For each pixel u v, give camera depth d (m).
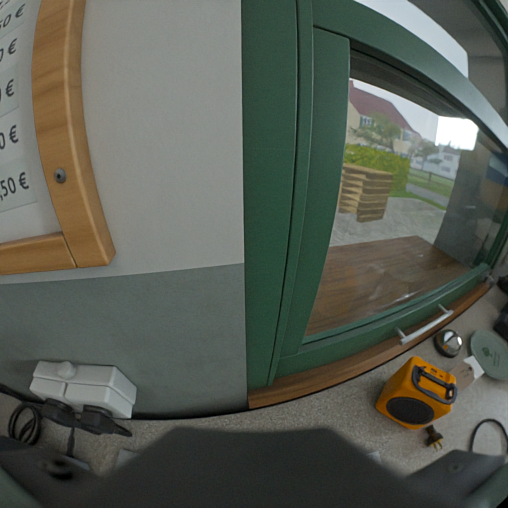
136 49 0.066
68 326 0.144
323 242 0.182
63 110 0.060
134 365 0.190
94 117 0.078
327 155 0.140
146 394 0.236
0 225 0.079
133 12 0.053
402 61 0.103
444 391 0.172
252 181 0.129
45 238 0.088
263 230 0.150
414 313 0.346
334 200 0.161
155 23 0.060
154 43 0.066
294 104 0.108
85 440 0.190
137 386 0.219
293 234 0.157
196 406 0.287
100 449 0.185
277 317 0.207
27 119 0.059
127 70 0.071
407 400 0.203
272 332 0.219
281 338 0.230
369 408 0.265
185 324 0.167
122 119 0.084
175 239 0.126
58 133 0.064
